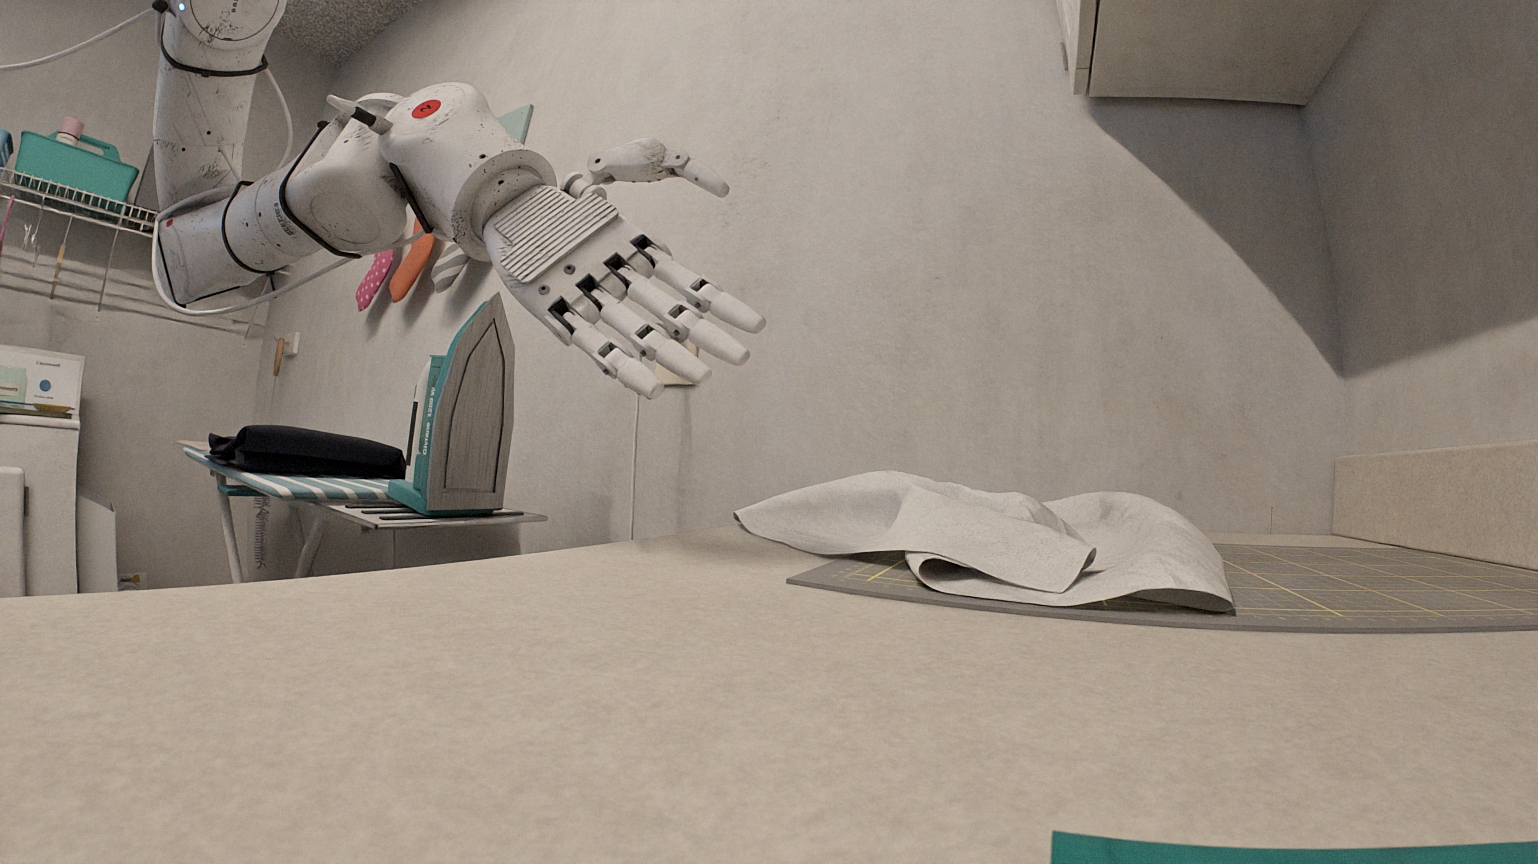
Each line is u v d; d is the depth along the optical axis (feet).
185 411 4.246
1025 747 0.291
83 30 2.357
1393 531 1.116
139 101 3.152
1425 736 0.204
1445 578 0.606
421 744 0.232
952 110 2.179
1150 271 1.834
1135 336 1.845
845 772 0.267
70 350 2.967
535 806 0.205
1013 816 0.220
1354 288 1.404
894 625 0.567
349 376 3.924
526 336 3.015
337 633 0.345
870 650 0.481
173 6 0.729
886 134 2.287
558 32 3.312
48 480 1.830
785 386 2.362
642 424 2.629
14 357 2.210
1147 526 0.848
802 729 0.318
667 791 0.236
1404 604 0.492
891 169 2.265
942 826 0.216
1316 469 1.535
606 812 0.211
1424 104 0.869
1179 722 0.303
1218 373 1.714
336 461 2.390
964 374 2.084
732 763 0.270
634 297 0.935
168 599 0.298
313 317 4.422
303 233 1.013
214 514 4.576
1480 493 0.768
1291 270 1.610
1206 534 1.573
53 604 0.208
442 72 3.952
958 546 0.854
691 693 0.360
